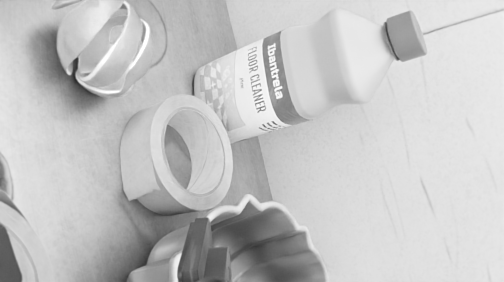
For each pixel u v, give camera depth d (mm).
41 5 315
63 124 316
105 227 327
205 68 457
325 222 518
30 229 229
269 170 561
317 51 371
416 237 449
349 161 493
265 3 544
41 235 277
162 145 343
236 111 421
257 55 409
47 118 304
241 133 432
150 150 332
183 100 378
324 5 495
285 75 386
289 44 388
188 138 428
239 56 426
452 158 420
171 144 415
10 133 274
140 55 306
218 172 404
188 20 485
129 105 381
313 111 387
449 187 423
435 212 434
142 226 360
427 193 439
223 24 546
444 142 424
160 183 335
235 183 487
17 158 275
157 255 312
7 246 156
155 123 342
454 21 404
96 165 335
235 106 421
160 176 333
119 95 326
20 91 287
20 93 287
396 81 451
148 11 430
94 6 277
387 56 347
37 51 306
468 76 401
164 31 445
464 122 408
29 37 301
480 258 402
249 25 562
